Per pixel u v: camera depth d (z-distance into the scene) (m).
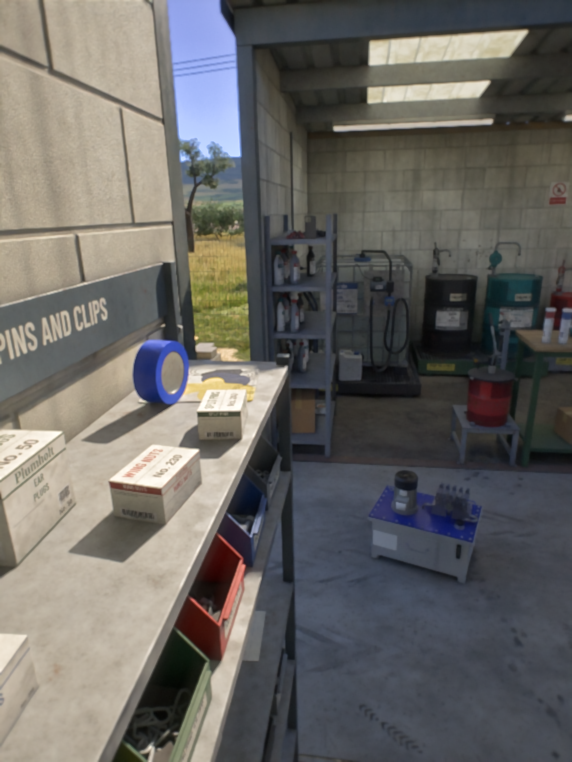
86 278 0.861
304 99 4.643
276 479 1.192
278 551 2.855
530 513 3.154
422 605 2.442
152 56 1.103
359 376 5.182
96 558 0.531
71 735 0.351
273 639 1.198
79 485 0.677
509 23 2.732
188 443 0.793
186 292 1.354
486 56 3.669
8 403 0.677
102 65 0.895
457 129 5.640
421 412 4.757
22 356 0.677
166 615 0.454
